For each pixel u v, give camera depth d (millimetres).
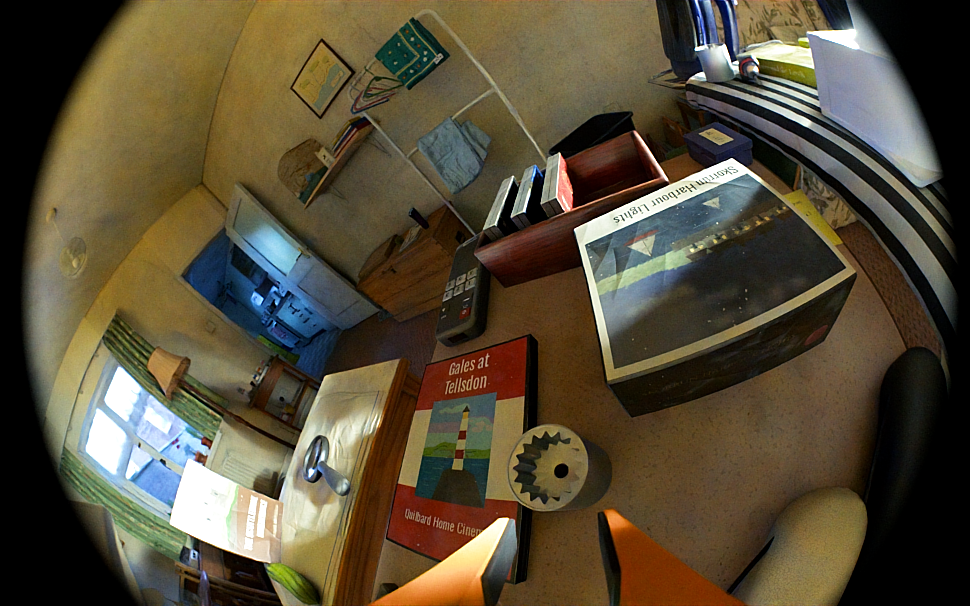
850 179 59
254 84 1093
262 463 1713
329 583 159
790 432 72
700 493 90
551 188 234
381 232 2100
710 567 58
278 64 1018
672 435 121
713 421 109
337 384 457
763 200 98
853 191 59
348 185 1779
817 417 62
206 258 2662
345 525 212
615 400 159
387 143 1509
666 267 124
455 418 216
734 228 105
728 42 227
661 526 91
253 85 1097
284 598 155
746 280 88
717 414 110
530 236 245
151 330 1144
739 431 95
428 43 867
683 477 102
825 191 392
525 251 261
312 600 128
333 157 1435
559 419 175
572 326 221
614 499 118
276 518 276
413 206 1872
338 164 1467
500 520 66
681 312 105
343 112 1341
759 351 85
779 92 123
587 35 888
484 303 304
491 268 293
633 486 116
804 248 70
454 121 1198
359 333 2732
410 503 180
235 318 4755
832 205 396
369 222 2034
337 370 2520
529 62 1059
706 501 85
